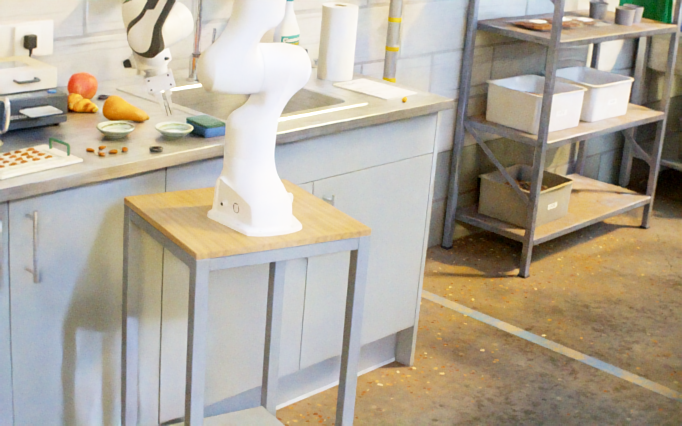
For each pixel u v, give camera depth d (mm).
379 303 3727
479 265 4891
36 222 2619
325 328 3563
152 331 3041
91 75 3266
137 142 2935
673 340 4317
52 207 2696
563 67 5410
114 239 2861
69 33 3392
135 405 2933
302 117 3287
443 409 3690
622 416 3725
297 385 3649
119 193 2832
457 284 4677
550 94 4548
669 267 5045
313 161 3312
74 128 3012
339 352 3648
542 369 4011
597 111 5010
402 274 3773
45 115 2981
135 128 3054
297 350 3495
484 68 4954
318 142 3305
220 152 2984
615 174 6073
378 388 3792
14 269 2664
